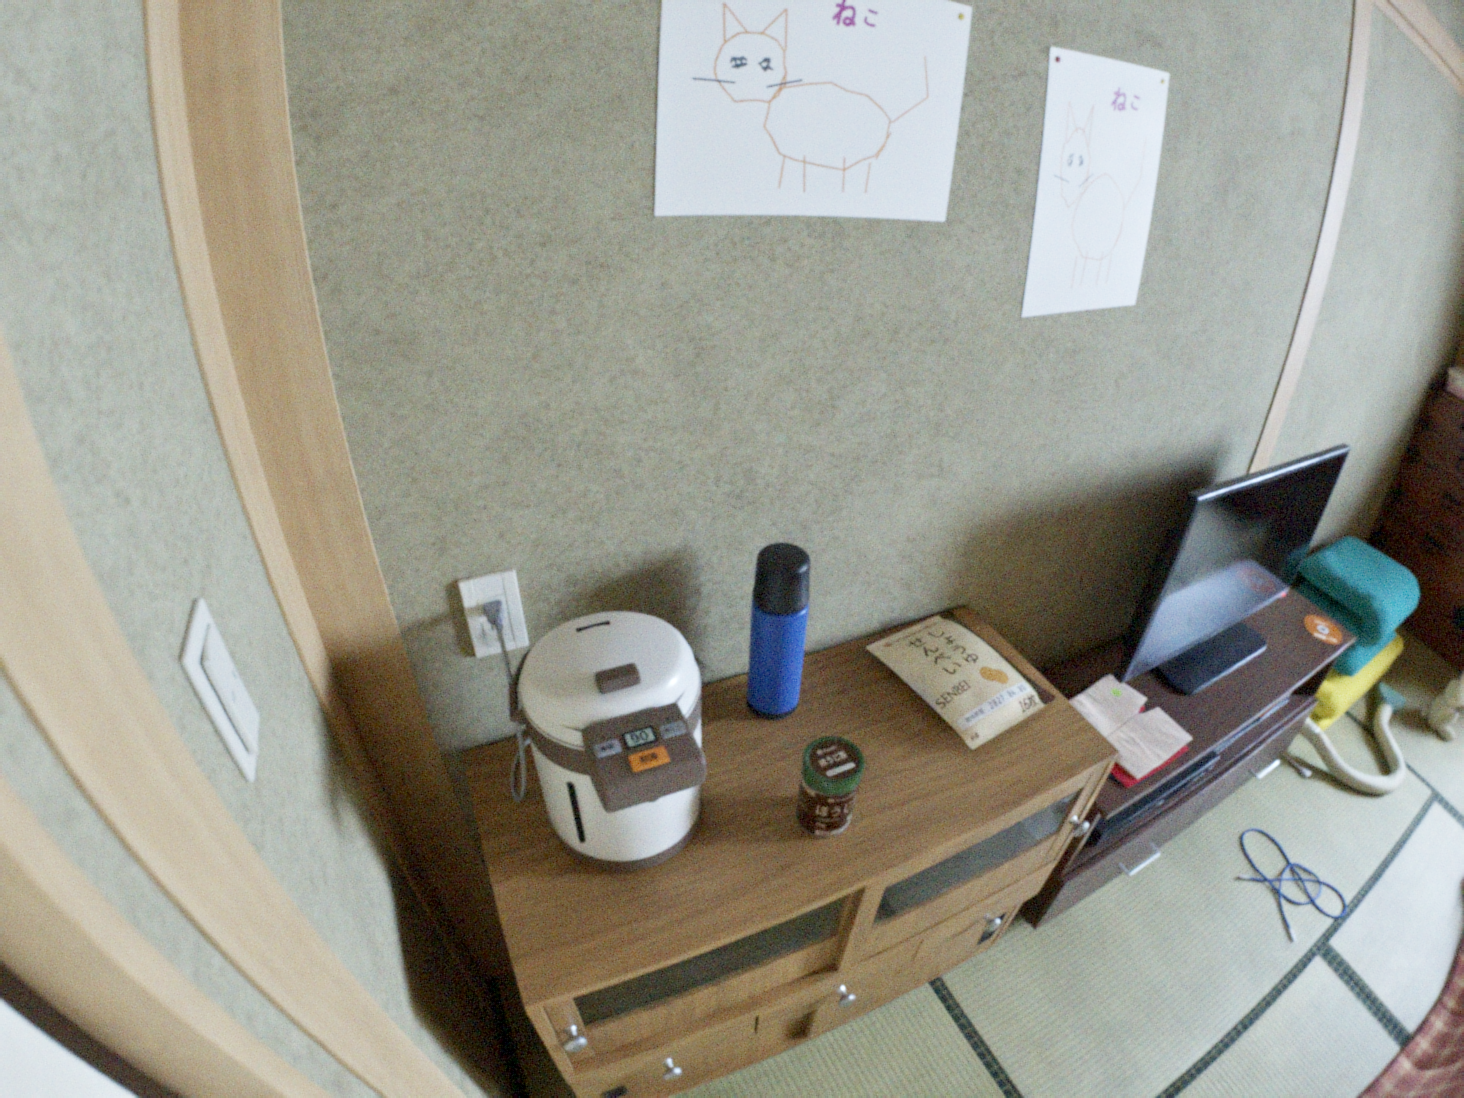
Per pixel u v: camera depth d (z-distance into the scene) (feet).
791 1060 3.972
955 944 4.030
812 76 2.256
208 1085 0.862
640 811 2.503
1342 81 3.315
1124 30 2.588
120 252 1.157
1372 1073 3.204
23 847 0.543
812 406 3.022
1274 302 4.118
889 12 2.213
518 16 1.804
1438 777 5.418
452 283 2.172
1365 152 3.788
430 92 1.828
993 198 2.824
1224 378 4.272
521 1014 4.142
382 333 2.155
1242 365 4.300
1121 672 4.354
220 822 1.203
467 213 2.074
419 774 3.155
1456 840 4.734
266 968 1.166
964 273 2.973
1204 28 2.726
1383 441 6.538
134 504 1.163
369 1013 1.707
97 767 0.800
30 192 0.754
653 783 2.157
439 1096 2.037
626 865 2.674
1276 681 4.608
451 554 2.681
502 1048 3.930
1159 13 2.595
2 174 0.656
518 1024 4.081
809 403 3.007
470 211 2.075
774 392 2.908
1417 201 4.484
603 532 2.922
